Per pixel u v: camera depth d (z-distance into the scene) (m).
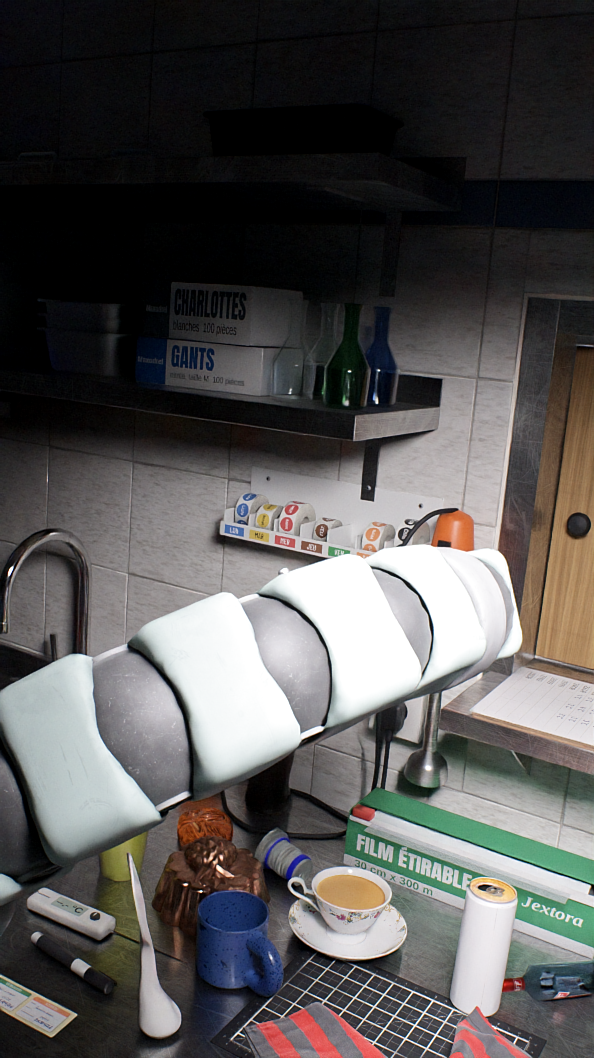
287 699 0.476
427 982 1.132
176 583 1.665
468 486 1.360
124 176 1.278
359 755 1.517
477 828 1.331
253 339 1.290
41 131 1.685
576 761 1.151
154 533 1.675
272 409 1.207
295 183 1.162
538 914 1.226
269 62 1.431
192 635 0.471
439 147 1.313
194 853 1.249
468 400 1.342
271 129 1.235
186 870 1.232
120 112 1.589
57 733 0.454
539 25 1.220
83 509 1.756
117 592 1.740
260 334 1.299
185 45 1.504
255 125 1.246
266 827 1.457
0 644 1.886
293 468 1.508
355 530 1.461
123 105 1.584
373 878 1.227
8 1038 0.992
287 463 1.512
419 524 1.283
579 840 1.345
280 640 0.482
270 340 1.319
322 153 1.207
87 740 0.451
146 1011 1.001
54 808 0.446
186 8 1.494
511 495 1.334
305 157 1.134
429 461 1.386
